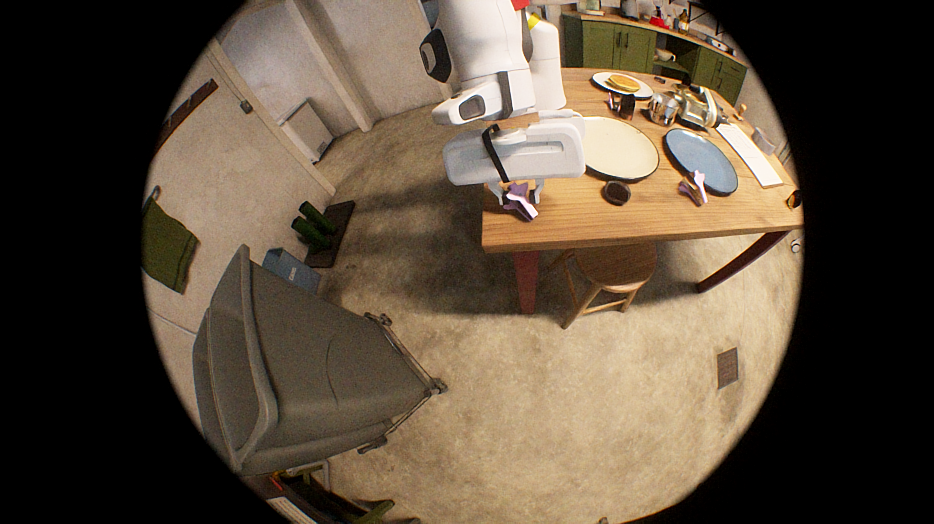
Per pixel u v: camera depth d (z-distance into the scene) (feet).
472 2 0.443
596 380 2.494
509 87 0.644
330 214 5.600
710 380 1.733
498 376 2.895
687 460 1.162
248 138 3.106
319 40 4.308
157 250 1.047
